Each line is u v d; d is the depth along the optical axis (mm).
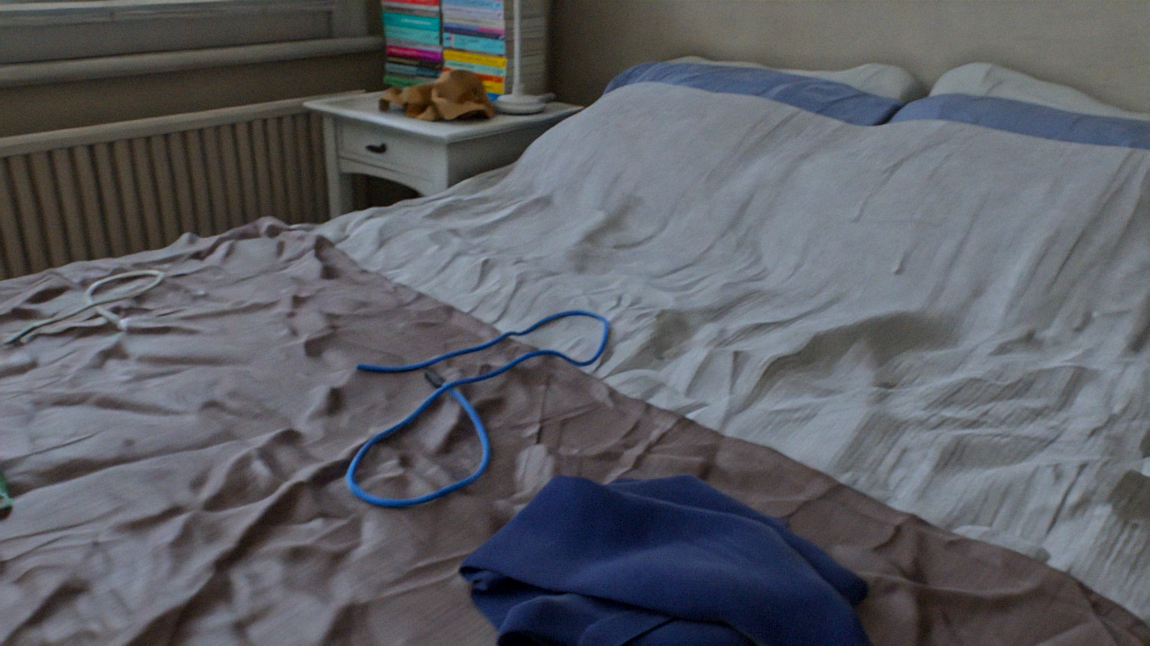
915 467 935
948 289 1273
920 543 796
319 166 2280
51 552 773
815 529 822
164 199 2013
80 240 1906
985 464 938
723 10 2049
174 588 723
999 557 772
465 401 987
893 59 1845
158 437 939
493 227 1649
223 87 2159
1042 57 1678
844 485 869
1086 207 1250
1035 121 1472
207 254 1445
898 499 909
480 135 1905
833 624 648
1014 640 704
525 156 1857
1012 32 1697
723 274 1402
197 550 779
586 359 1173
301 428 973
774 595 659
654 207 1593
